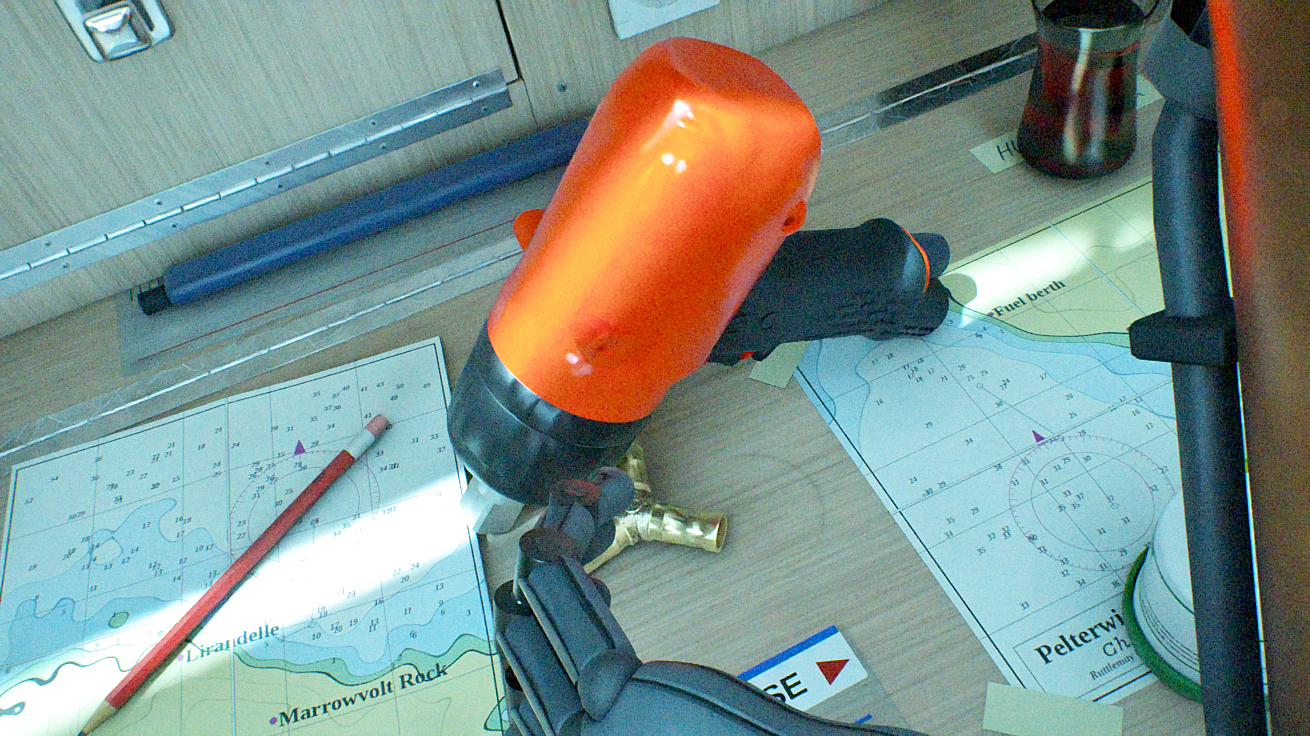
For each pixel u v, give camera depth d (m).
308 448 0.544
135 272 0.637
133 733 0.466
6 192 0.578
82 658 0.490
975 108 0.631
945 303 0.522
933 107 0.636
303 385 0.570
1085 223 0.567
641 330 0.406
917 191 0.598
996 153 0.606
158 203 0.610
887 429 0.509
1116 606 0.443
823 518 0.486
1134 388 0.503
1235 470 0.118
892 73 0.660
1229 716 0.124
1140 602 0.427
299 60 0.587
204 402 0.581
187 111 0.584
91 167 0.585
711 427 0.524
